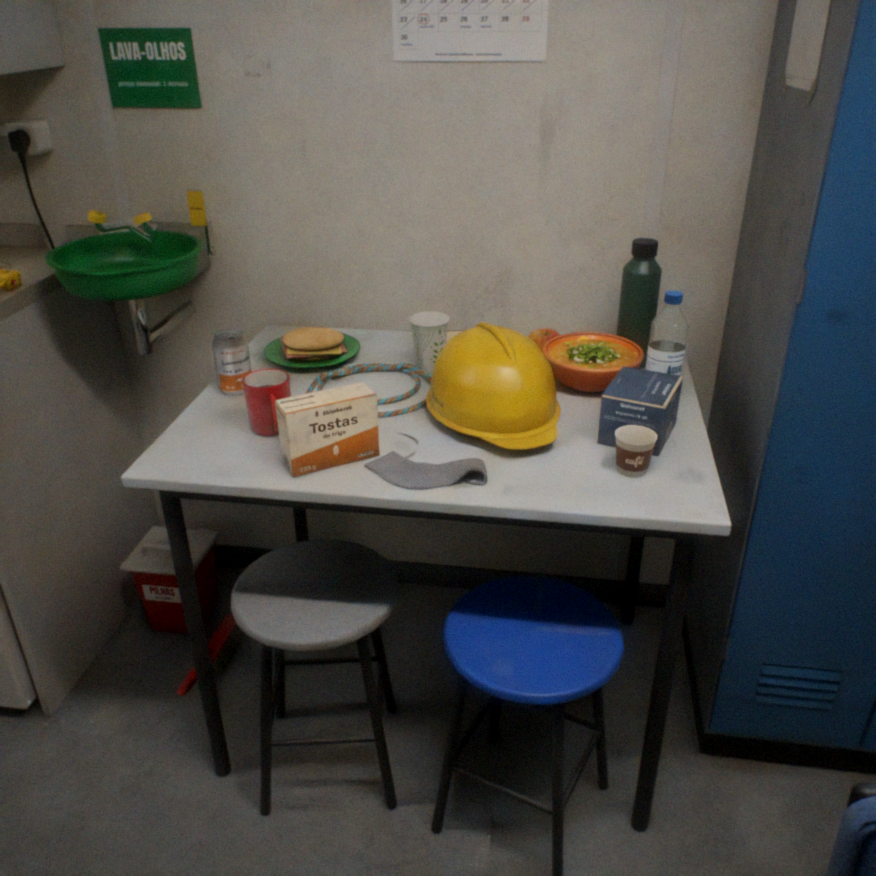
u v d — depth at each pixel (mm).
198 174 1788
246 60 1660
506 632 1394
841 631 1483
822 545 1405
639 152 1627
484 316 1841
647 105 1584
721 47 1518
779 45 1431
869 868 593
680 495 1245
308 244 1825
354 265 1831
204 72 1684
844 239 1165
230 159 1762
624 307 1613
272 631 1399
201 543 2034
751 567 1448
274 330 1869
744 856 1521
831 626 1481
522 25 1550
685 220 1674
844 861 600
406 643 2026
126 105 1737
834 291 1201
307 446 1286
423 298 1843
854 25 1051
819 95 1171
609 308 1787
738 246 1663
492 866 1508
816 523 1386
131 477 1308
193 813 1611
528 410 1352
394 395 1563
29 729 1799
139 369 2049
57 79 1738
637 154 1629
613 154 1636
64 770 1703
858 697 1547
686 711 1828
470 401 1356
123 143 1782
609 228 1706
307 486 1277
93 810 1619
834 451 1320
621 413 1342
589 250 1734
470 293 1820
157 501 2242
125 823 1593
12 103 1778
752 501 1404
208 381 2034
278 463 1341
